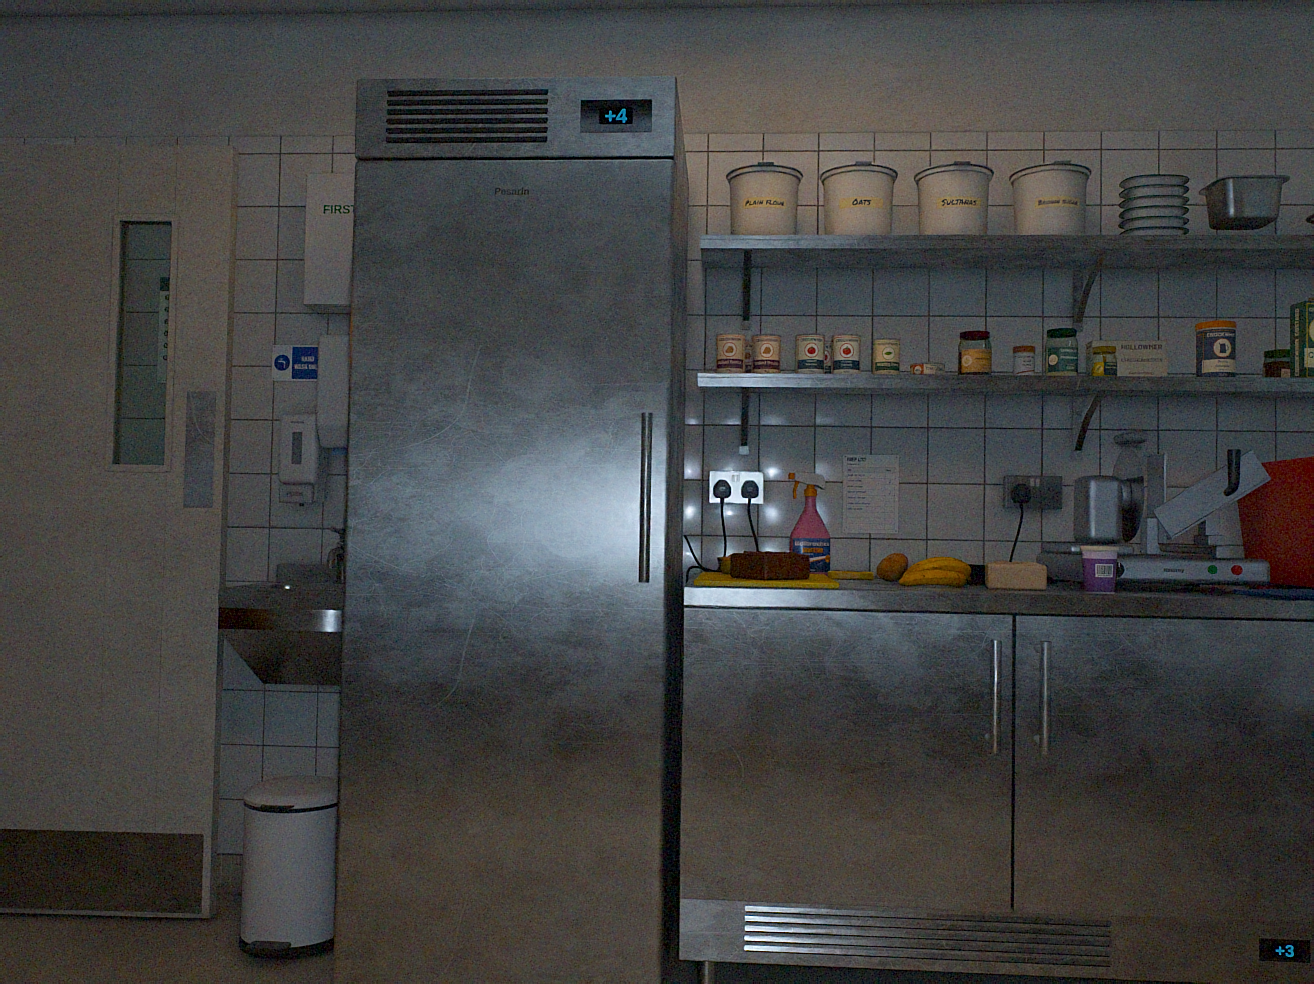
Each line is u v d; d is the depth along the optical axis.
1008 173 2.959
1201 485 2.349
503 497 2.280
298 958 2.573
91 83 3.143
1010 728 2.216
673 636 2.521
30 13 3.139
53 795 2.819
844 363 2.740
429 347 2.301
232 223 2.868
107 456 2.842
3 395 2.859
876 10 3.003
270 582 2.967
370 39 3.093
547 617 2.265
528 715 2.261
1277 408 2.892
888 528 2.945
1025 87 2.969
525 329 2.289
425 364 2.300
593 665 2.255
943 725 2.225
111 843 2.810
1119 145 2.942
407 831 2.269
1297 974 2.212
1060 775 2.207
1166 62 2.947
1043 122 2.963
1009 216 2.955
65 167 2.874
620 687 2.250
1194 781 2.189
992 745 2.161
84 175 2.872
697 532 2.981
